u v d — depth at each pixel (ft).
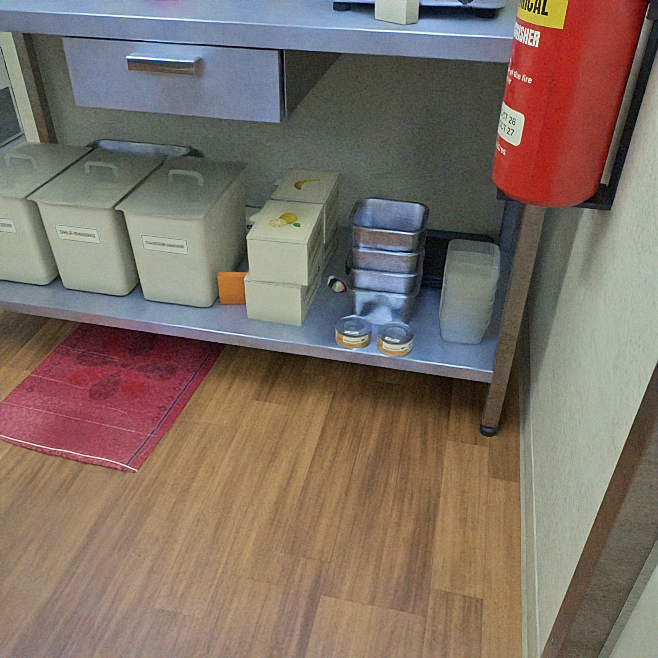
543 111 2.850
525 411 5.156
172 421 5.243
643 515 2.378
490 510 4.559
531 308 5.764
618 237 2.980
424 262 5.851
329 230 5.672
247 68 3.811
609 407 2.727
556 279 4.597
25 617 3.910
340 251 6.178
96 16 3.808
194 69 3.780
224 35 3.704
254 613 3.937
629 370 2.513
